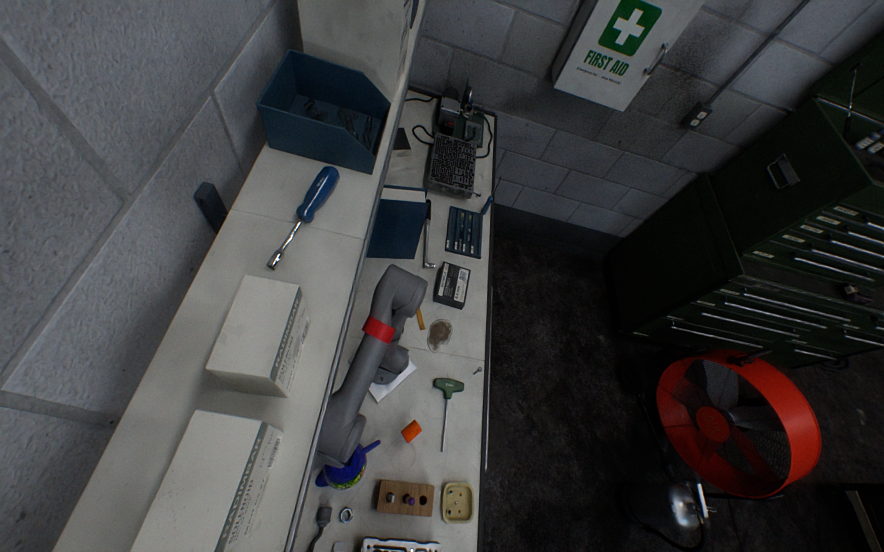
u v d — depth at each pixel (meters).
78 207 0.321
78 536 0.330
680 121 1.626
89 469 0.396
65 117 0.297
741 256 1.558
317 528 0.767
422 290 0.546
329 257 0.531
